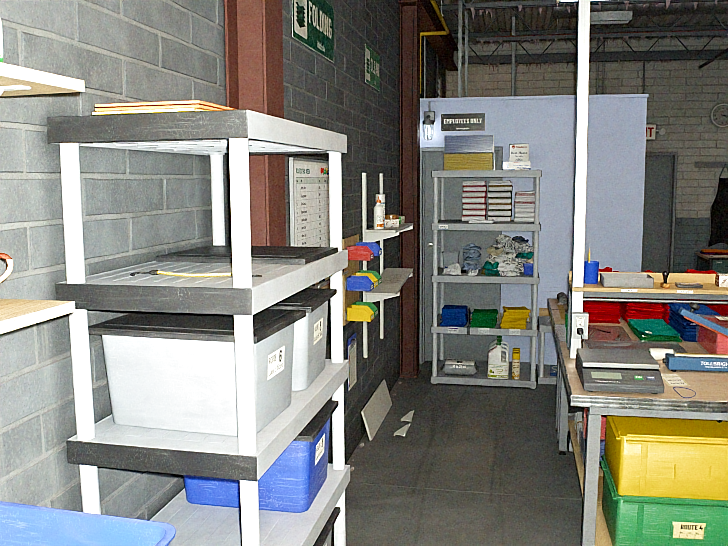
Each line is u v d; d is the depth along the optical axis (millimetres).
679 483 2782
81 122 1501
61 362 1607
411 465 4387
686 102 9234
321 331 2147
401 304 6322
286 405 1834
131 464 1580
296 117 3288
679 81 9219
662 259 9687
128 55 1857
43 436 1549
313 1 3500
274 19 2516
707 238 9389
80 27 1645
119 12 1806
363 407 4885
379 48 5186
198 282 1572
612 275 3385
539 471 4271
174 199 2134
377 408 5153
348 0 4224
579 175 3176
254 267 1841
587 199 6336
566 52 9463
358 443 4762
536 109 6329
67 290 1558
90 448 1597
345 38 4186
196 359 1625
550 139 6337
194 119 1449
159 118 1464
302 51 3356
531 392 5882
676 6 6255
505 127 6403
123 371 1679
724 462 2740
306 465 2017
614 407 2691
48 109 1540
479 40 7453
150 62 1971
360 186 4653
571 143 6304
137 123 1476
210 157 2314
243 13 2529
